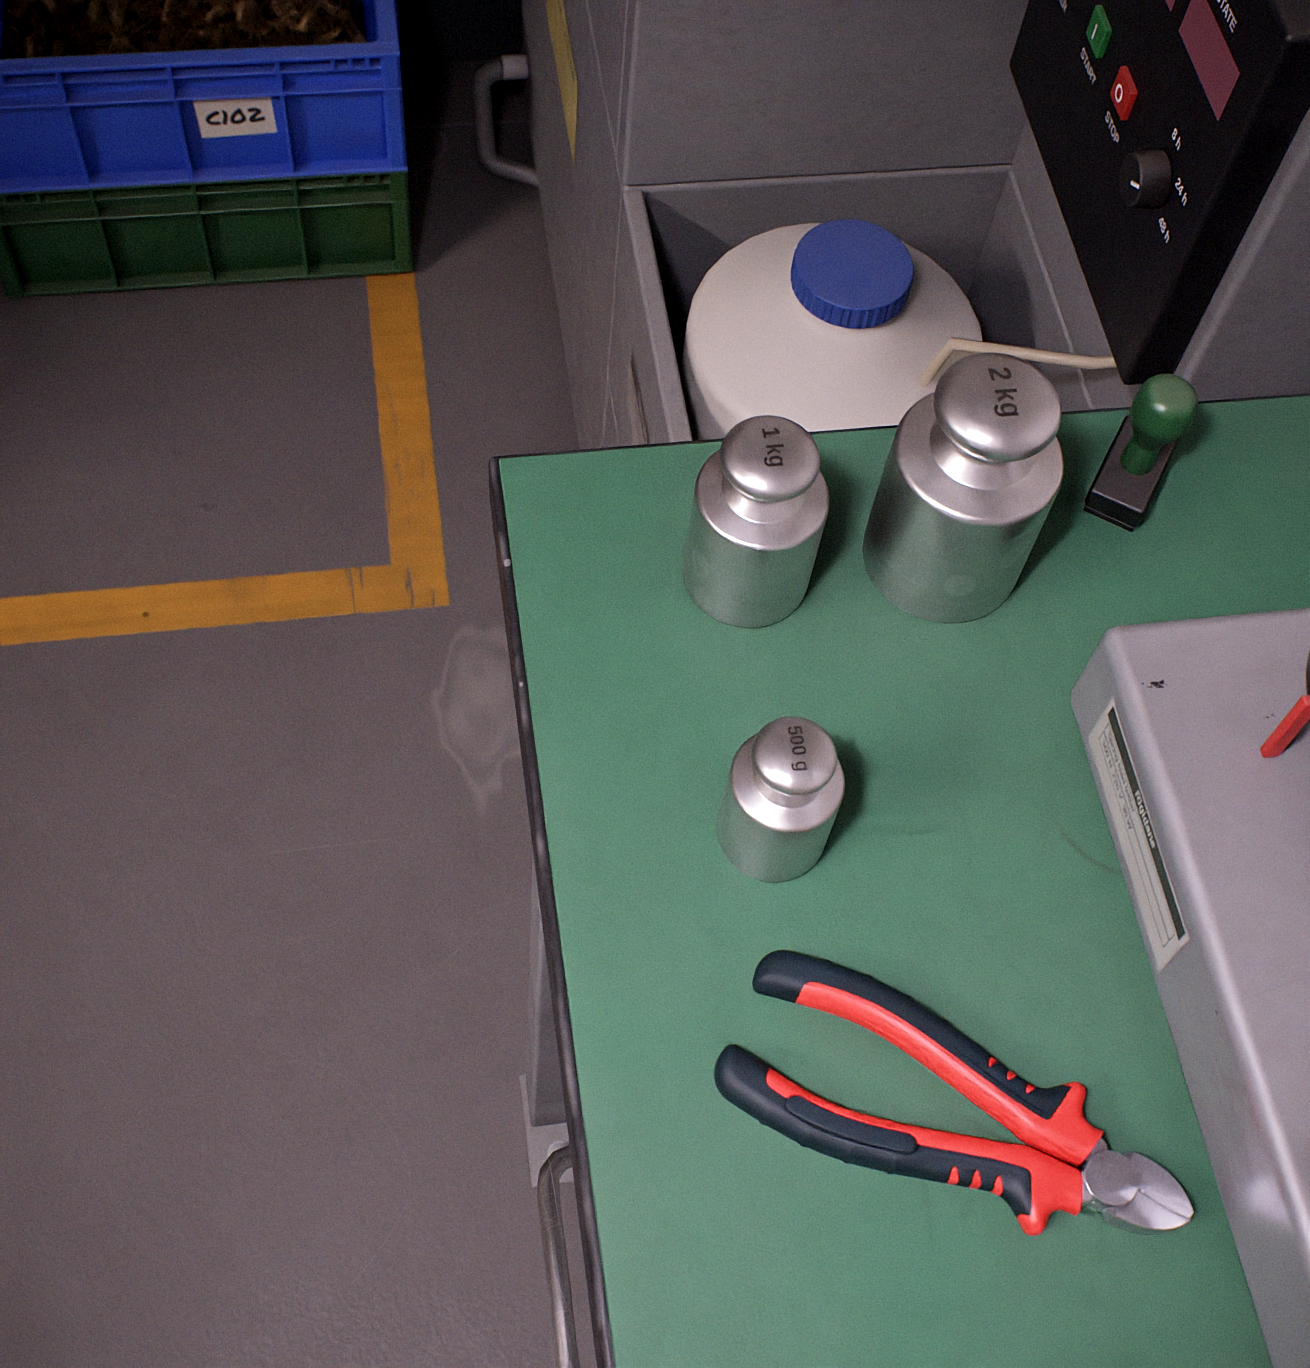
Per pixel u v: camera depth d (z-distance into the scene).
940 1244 0.559
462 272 1.811
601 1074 0.579
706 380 1.120
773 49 1.113
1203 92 0.877
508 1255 1.318
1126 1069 0.592
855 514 0.702
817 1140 0.560
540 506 0.693
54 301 1.755
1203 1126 0.568
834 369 1.097
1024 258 1.220
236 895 1.448
